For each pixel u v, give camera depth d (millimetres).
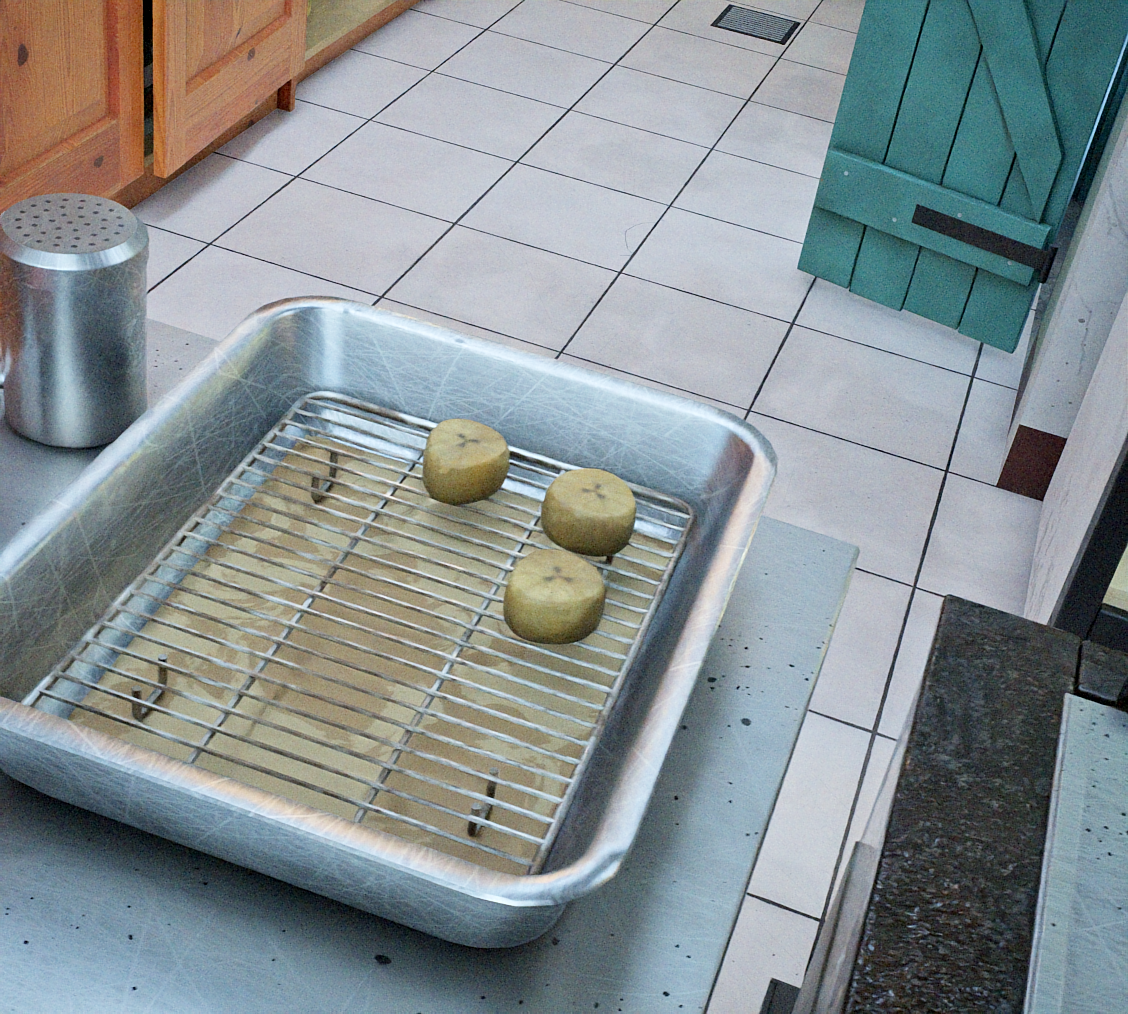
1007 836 624
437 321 2701
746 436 746
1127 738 676
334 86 3438
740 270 3015
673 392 2626
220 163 3062
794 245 3135
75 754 533
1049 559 2118
